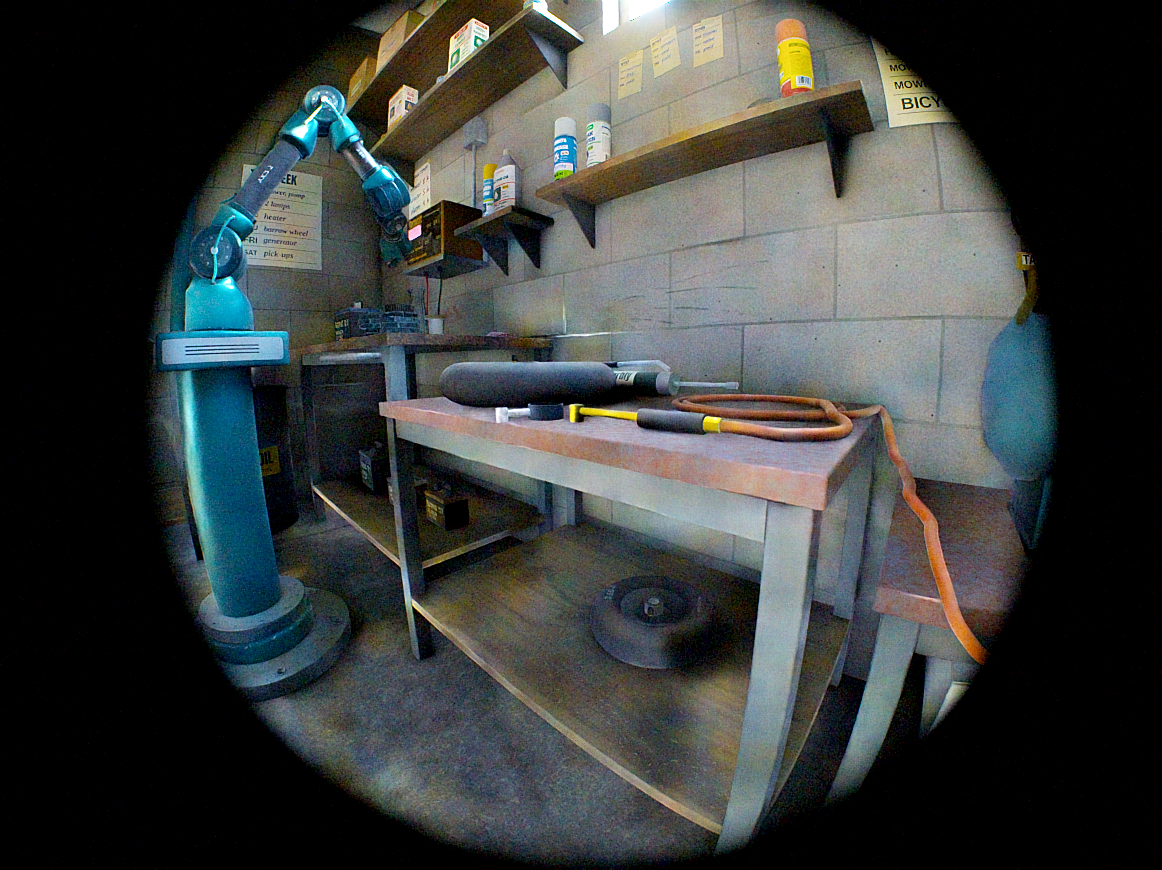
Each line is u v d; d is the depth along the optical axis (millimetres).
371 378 2303
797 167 822
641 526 1206
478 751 683
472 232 1370
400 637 1006
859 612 825
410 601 900
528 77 1323
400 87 1747
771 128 746
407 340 990
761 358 926
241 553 809
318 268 2019
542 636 780
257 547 845
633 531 1228
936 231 671
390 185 985
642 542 1209
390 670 882
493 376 702
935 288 686
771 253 884
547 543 1197
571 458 500
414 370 2048
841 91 604
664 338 1090
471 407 753
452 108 1486
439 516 1298
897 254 722
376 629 1031
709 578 993
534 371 706
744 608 861
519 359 1508
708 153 866
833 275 806
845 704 760
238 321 797
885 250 735
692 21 921
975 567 388
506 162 1229
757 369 934
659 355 1106
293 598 915
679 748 522
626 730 558
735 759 497
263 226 1786
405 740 691
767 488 329
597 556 1116
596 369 781
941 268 675
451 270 1614
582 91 1184
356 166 946
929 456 721
